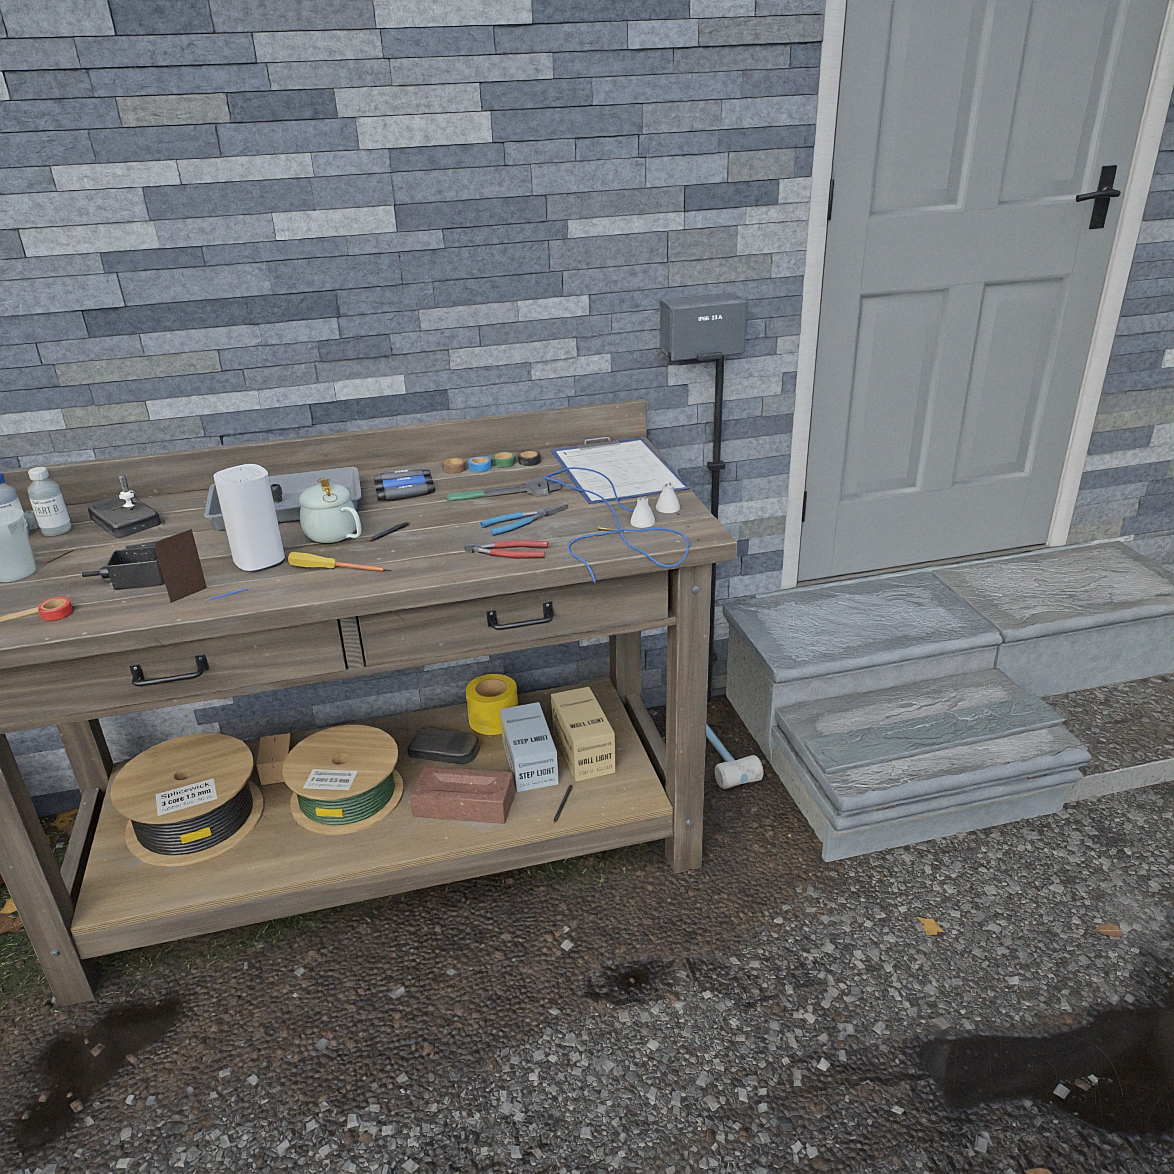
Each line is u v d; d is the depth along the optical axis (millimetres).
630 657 2635
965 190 2450
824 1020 2004
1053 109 2411
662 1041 1973
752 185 2289
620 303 2342
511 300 2280
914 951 2145
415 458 2310
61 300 2048
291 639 1823
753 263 2382
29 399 2125
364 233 2133
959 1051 1937
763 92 2202
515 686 2530
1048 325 2699
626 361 2419
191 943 2222
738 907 2265
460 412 2370
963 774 2307
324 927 2250
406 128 2057
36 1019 2063
